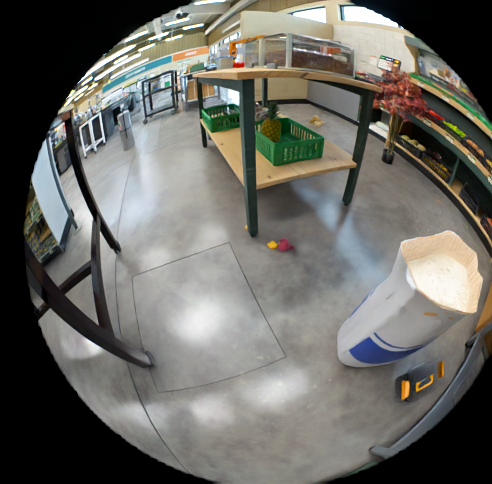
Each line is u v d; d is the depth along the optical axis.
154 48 6.695
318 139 1.015
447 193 1.563
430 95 1.415
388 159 1.792
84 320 0.310
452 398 0.292
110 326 0.472
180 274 0.998
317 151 1.077
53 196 0.828
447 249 0.457
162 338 0.770
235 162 1.062
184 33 6.835
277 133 1.147
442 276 0.420
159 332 0.787
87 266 0.579
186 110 3.161
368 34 1.474
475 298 0.291
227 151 1.155
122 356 0.457
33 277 0.123
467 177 1.487
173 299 0.905
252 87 0.592
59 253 0.985
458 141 1.091
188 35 7.208
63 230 1.021
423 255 0.465
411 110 1.276
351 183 1.209
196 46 8.510
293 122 1.219
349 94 2.326
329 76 0.616
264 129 1.131
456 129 1.205
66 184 1.936
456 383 0.349
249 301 0.921
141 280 0.957
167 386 0.616
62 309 0.219
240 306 0.904
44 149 0.482
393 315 0.412
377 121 2.363
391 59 1.456
